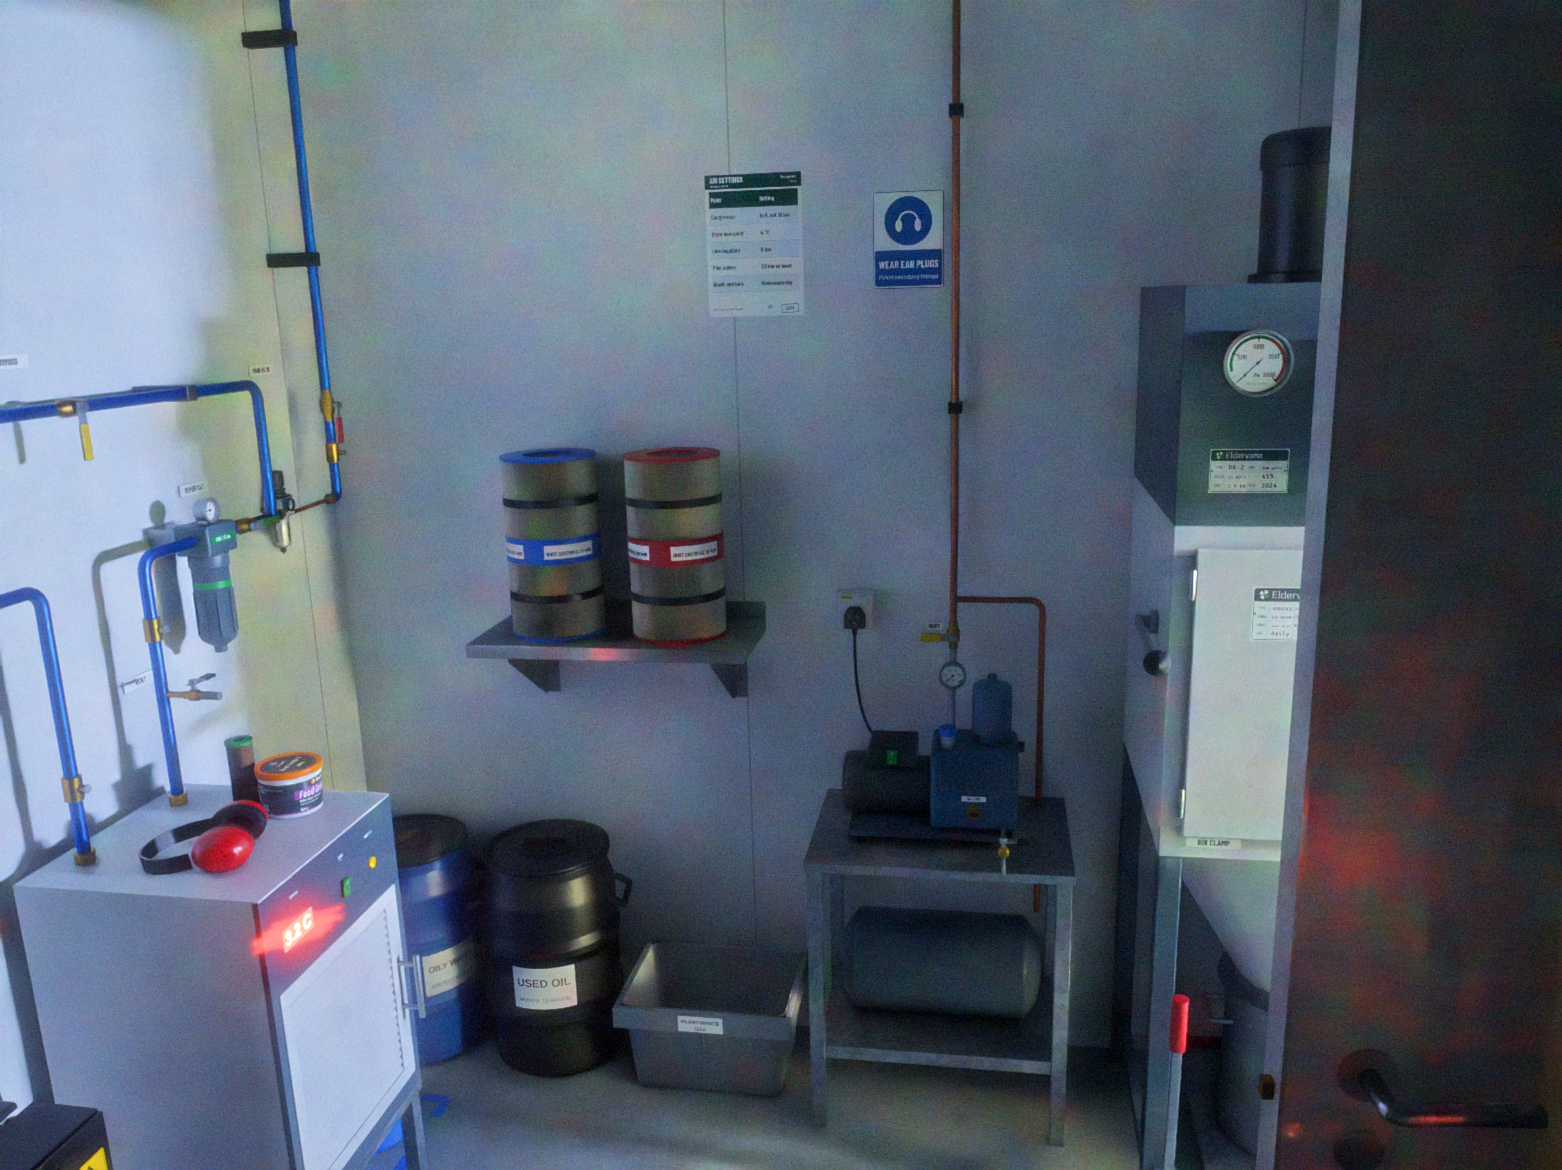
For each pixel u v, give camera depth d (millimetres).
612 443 2757
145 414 2247
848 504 2697
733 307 2638
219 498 2469
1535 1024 1059
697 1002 2940
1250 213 2422
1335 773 1022
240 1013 1874
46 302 2003
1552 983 1049
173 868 1895
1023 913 2851
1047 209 2486
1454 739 1007
